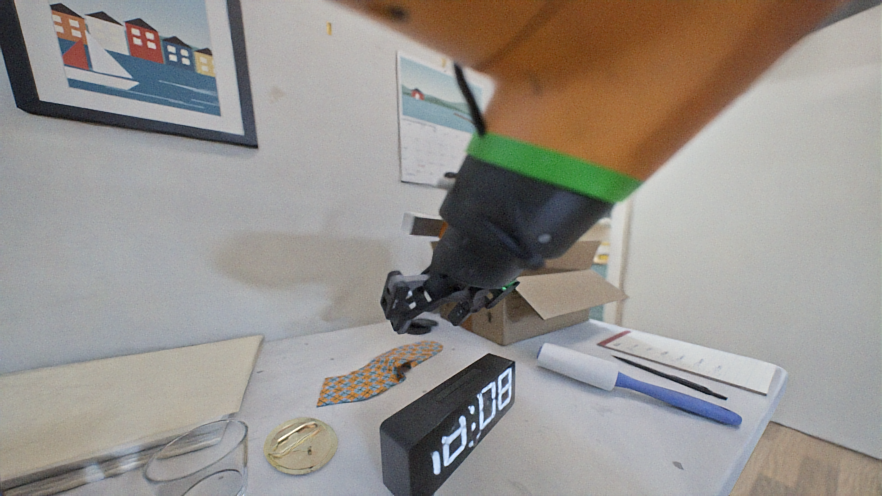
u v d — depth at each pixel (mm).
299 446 257
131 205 441
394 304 195
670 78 80
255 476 226
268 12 501
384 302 220
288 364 444
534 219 123
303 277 591
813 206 896
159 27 420
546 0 65
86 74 389
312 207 583
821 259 892
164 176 456
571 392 348
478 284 175
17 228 385
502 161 114
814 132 880
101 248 429
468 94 119
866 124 802
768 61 81
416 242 728
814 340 920
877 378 826
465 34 77
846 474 791
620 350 473
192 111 453
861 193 819
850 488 746
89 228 420
